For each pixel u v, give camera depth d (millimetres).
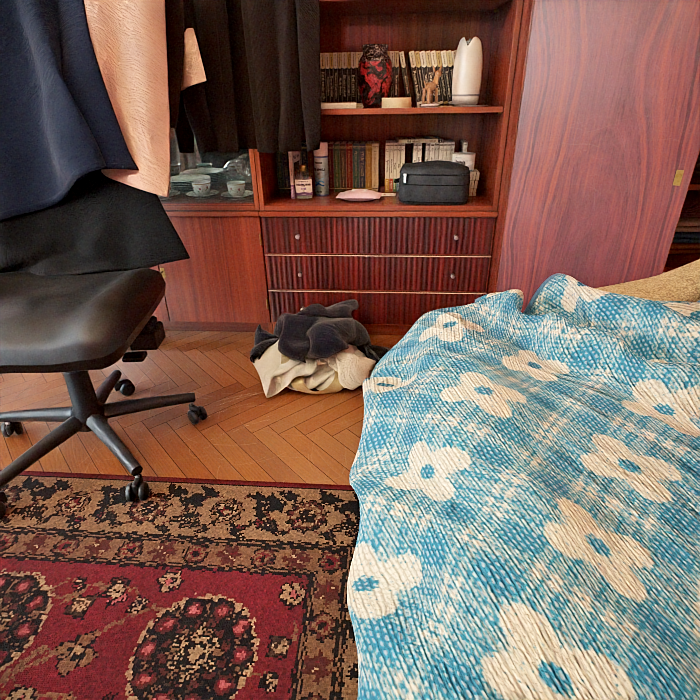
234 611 1013
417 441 800
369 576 657
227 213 1869
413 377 1022
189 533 1192
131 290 1233
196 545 1160
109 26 1294
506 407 797
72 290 1299
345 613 1005
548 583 533
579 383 907
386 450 866
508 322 1113
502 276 1770
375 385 1027
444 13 1865
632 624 500
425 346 1071
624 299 1067
